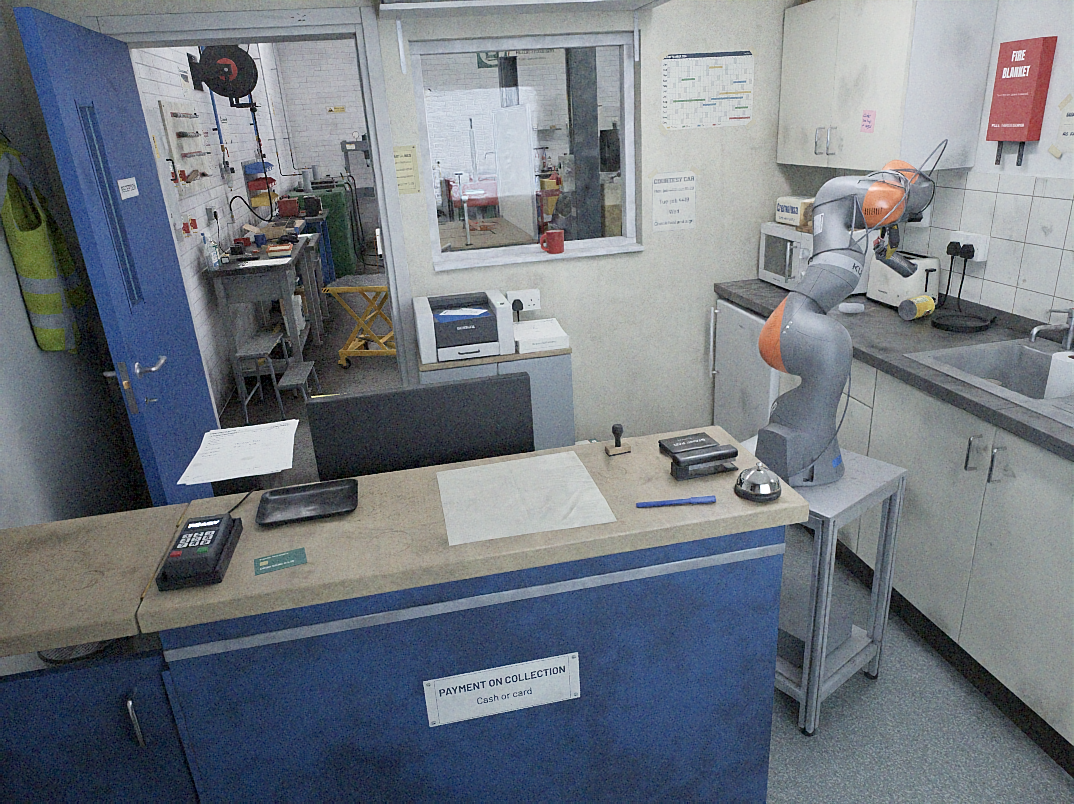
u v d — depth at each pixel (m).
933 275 2.783
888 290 2.877
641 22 3.033
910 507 2.325
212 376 4.772
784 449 1.957
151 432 2.376
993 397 1.990
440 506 1.423
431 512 1.403
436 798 1.491
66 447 2.651
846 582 2.764
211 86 5.355
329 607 1.291
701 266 3.454
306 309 6.543
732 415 3.466
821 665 2.020
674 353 3.580
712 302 3.528
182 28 2.708
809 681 2.046
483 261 3.218
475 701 1.425
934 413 2.163
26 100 2.698
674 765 1.595
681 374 3.627
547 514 1.365
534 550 1.266
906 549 2.372
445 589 1.327
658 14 3.036
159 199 2.834
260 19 2.747
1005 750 2.020
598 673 1.465
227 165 5.847
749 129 3.277
